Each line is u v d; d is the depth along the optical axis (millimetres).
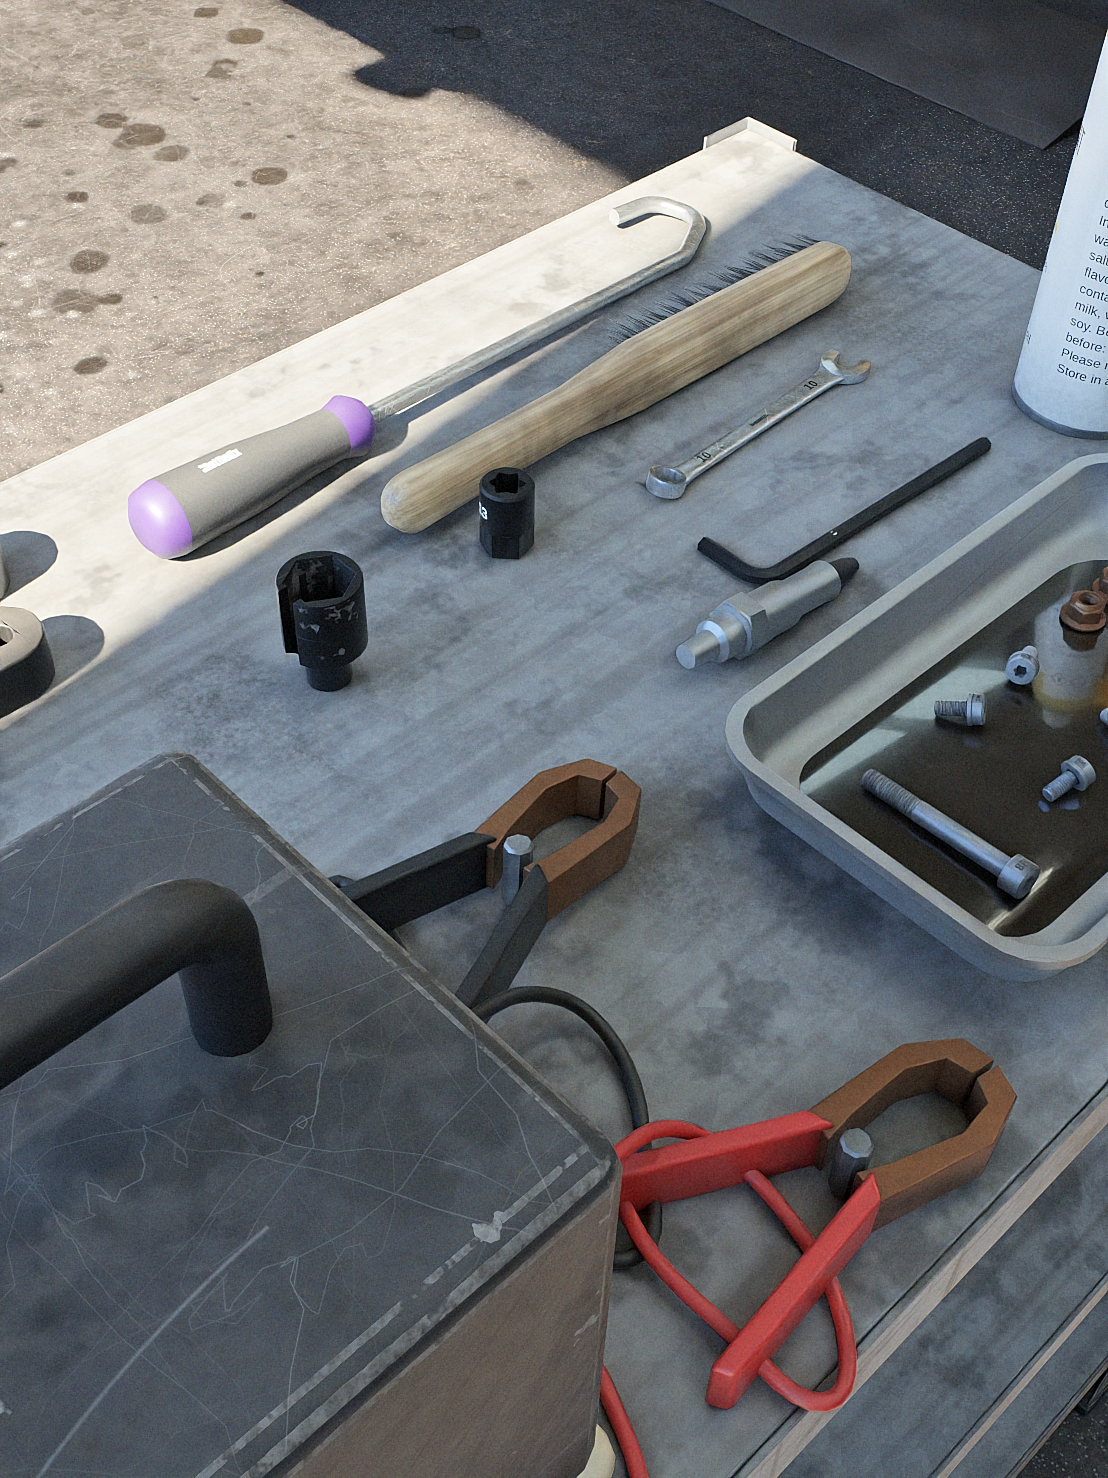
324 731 626
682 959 559
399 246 2464
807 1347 470
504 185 2591
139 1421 283
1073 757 595
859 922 572
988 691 632
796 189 908
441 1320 300
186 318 2322
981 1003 550
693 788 611
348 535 703
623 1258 481
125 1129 320
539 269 848
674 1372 464
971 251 869
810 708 612
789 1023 543
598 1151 321
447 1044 335
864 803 592
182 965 300
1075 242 709
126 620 665
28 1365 289
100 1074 328
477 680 647
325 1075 329
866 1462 805
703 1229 493
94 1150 317
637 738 628
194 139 2663
